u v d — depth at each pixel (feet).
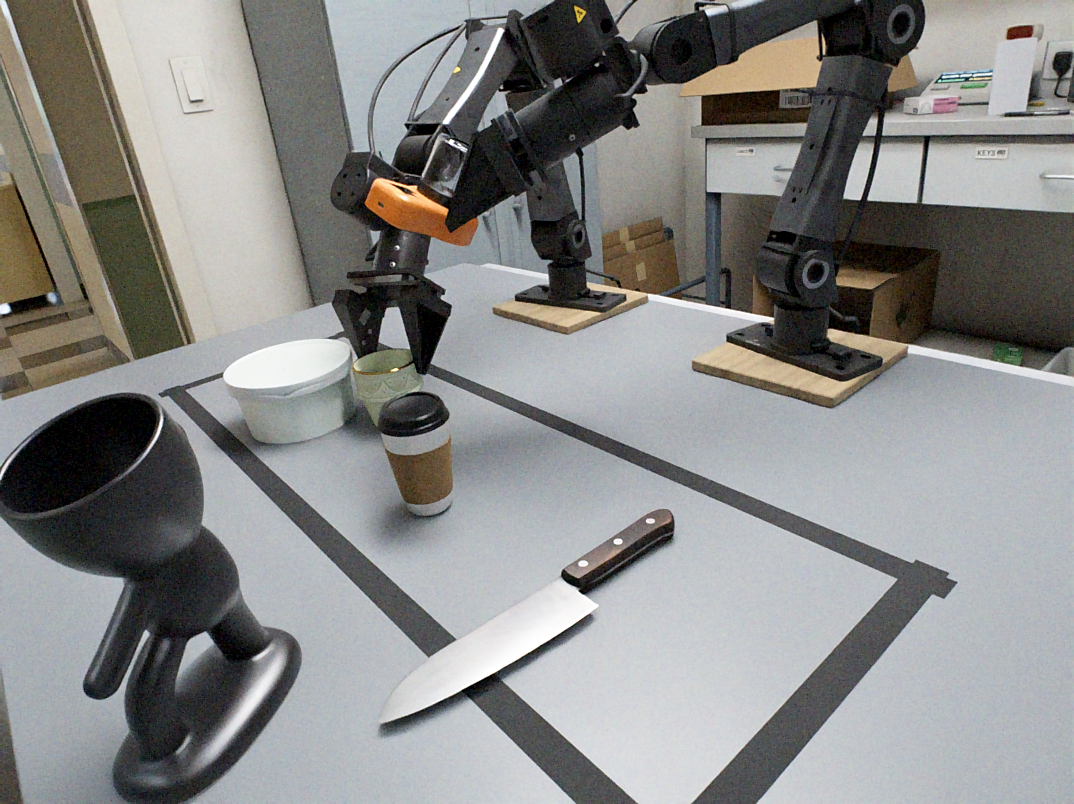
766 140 6.087
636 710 1.405
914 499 1.943
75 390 3.528
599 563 1.749
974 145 4.889
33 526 1.082
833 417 2.423
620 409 2.660
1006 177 4.808
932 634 1.497
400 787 1.303
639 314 3.654
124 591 1.289
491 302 4.146
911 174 5.278
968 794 1.170
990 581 1.620
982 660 1.419
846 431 2.326
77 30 8.269
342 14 4.416
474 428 2.646
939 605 1.571
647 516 1.909
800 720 1.340
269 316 6.051
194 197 5.412
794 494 2.029
